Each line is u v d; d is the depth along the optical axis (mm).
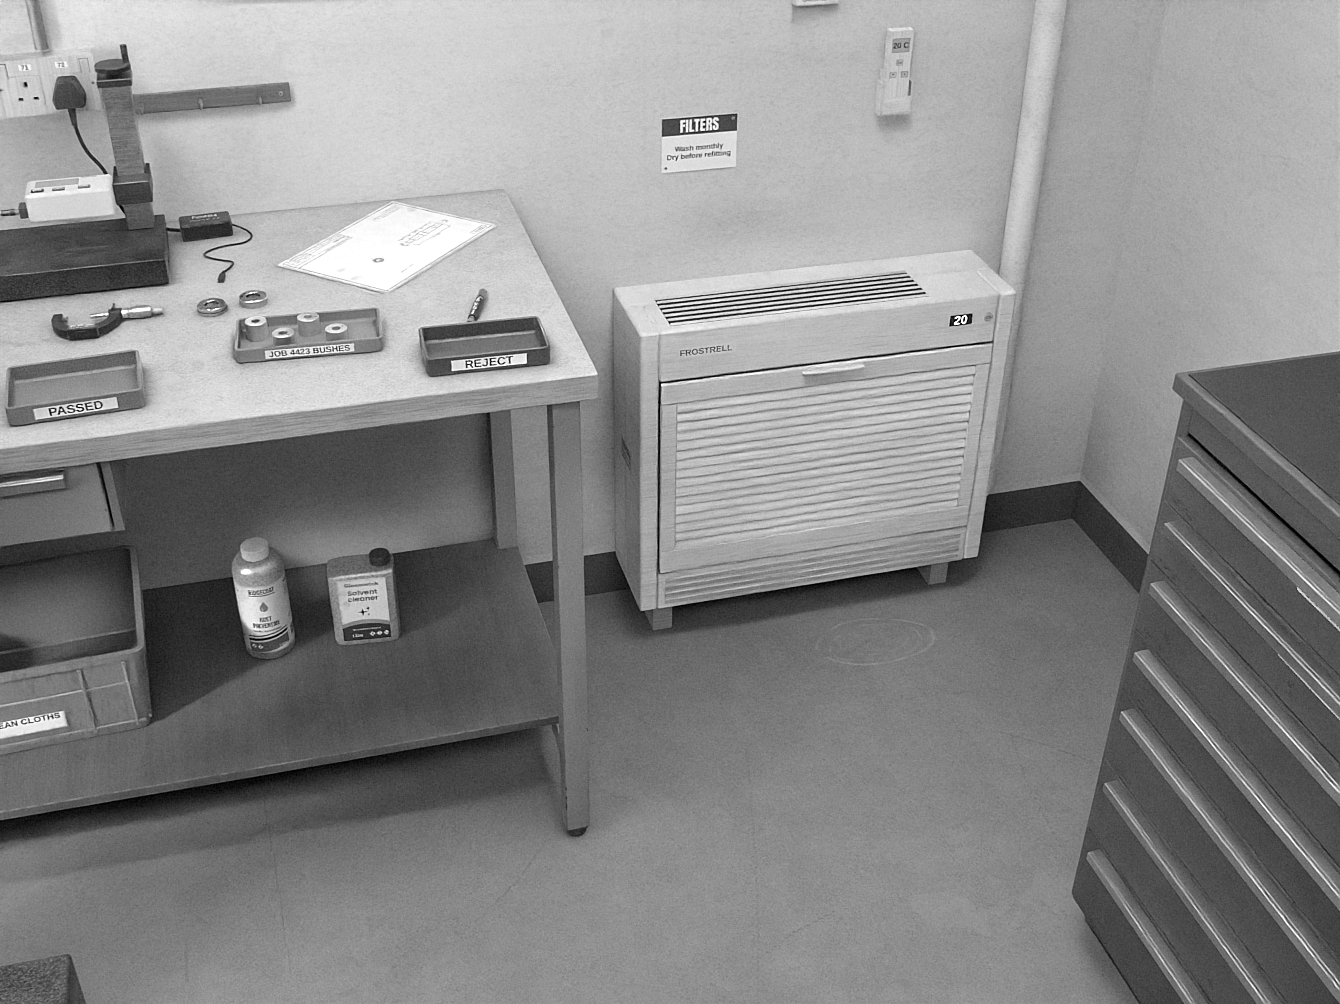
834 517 2974
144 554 2827
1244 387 1856
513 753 2759
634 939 2404
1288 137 2517
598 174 2672
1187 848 2024
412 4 2429
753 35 2612
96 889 2474
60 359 2037
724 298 2753
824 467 2901
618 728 2819
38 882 2484
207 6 2345
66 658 2649
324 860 2535
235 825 2599
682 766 2736
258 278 2320
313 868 2520
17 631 2650
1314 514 1665
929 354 2821
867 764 2745
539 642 2712
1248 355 2710
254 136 2472
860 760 2754
